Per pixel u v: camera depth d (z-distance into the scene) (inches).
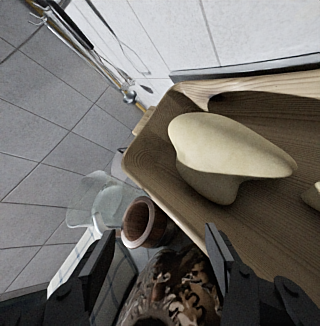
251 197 11.11
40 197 34.86
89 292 3.68
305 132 11.52
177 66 19.22
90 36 26.65
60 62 30.69
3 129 28.90
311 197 8.94
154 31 16.73
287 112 11.86
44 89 30.30
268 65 12.12
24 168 31.88
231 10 11.19
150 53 20.30
